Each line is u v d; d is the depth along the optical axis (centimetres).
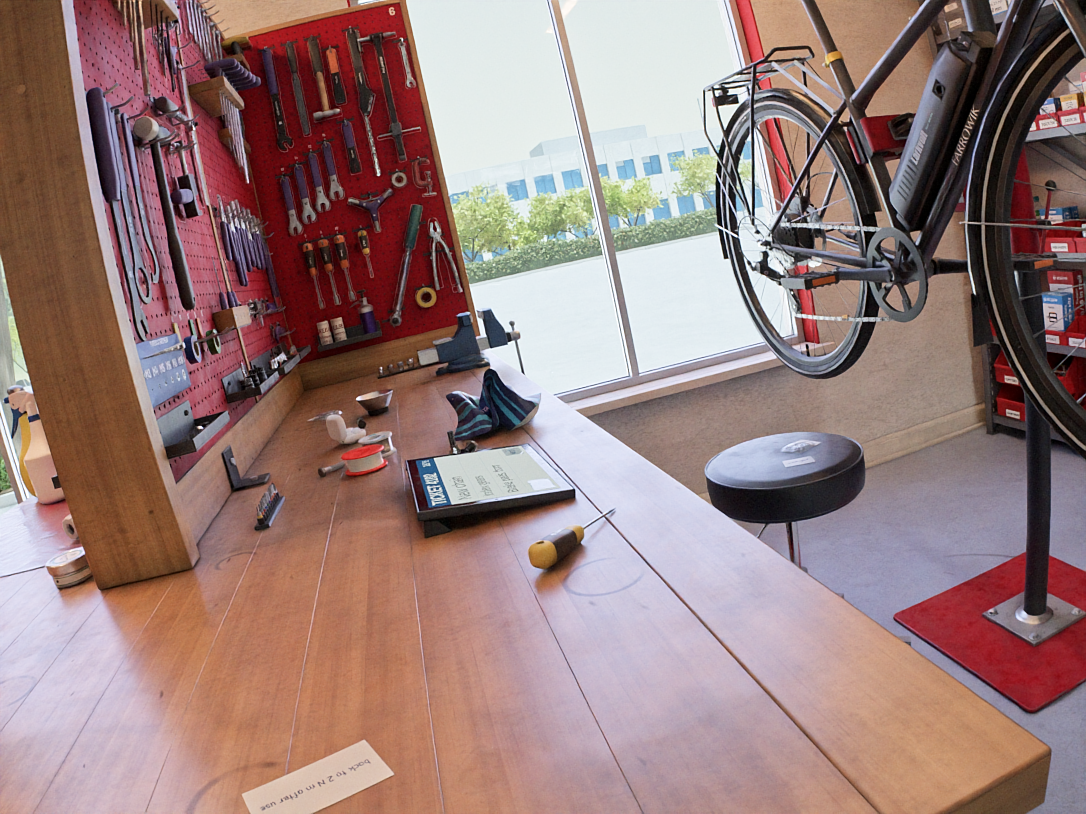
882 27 270.8
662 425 281.4
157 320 104.0
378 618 64.7
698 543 65.7
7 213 75.7
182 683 58.2
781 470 154.2
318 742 47.0
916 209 123.0
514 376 175.6
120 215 94.6
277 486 120.8
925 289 124.0
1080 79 227.0
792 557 168.6
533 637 56.0
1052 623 158.4
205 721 51.6
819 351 283.2
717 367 285.9
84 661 65.3
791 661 44.8
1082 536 194.9
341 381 240.9
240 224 180.9
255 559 86.9
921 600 193.5
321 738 47.4
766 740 38.1
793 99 151.9
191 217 129.4
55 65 73.7
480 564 72.1
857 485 151.6
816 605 50.5
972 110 101.6
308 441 153.4
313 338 237.3
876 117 130.9
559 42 261.0
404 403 172.7
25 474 156.6
